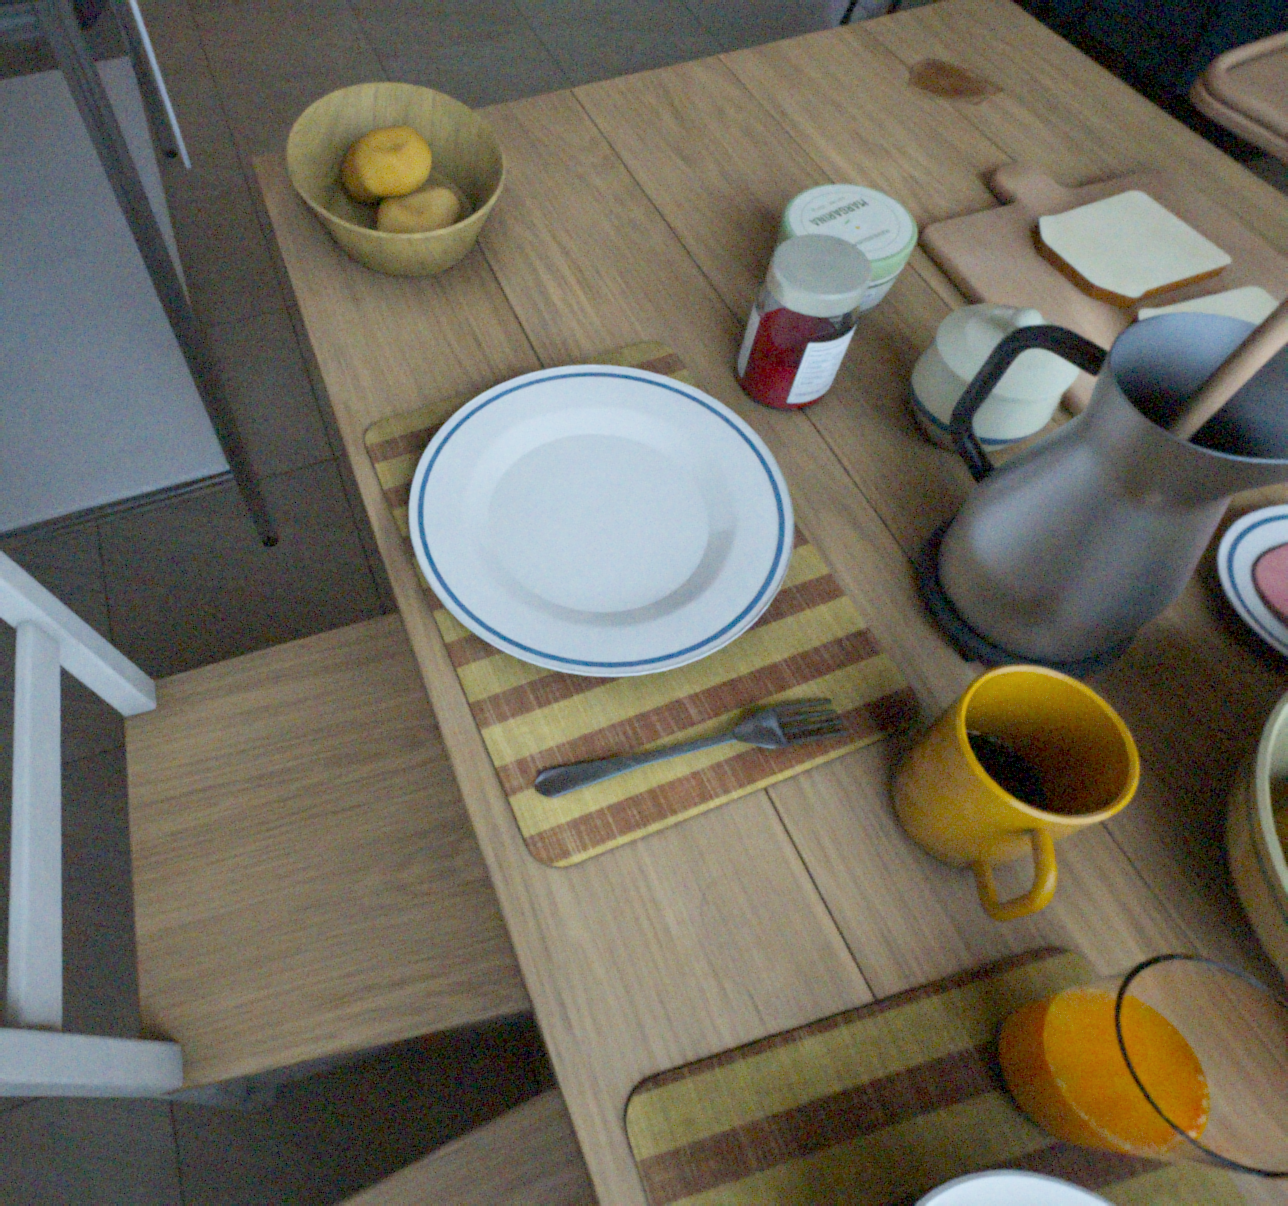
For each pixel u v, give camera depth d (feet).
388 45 7.888
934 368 1.941
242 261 6.357
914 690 1.738
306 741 2.764
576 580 1.865
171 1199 3.390
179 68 7.781
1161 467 1.311
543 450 2.056
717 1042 1.422
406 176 2.362
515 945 1.510
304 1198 3.379
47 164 5.764
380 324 2.339
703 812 1.617
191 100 7.515
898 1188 1.306
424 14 8.161
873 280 2.165
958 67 2.907
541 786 1.640
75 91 2.808
